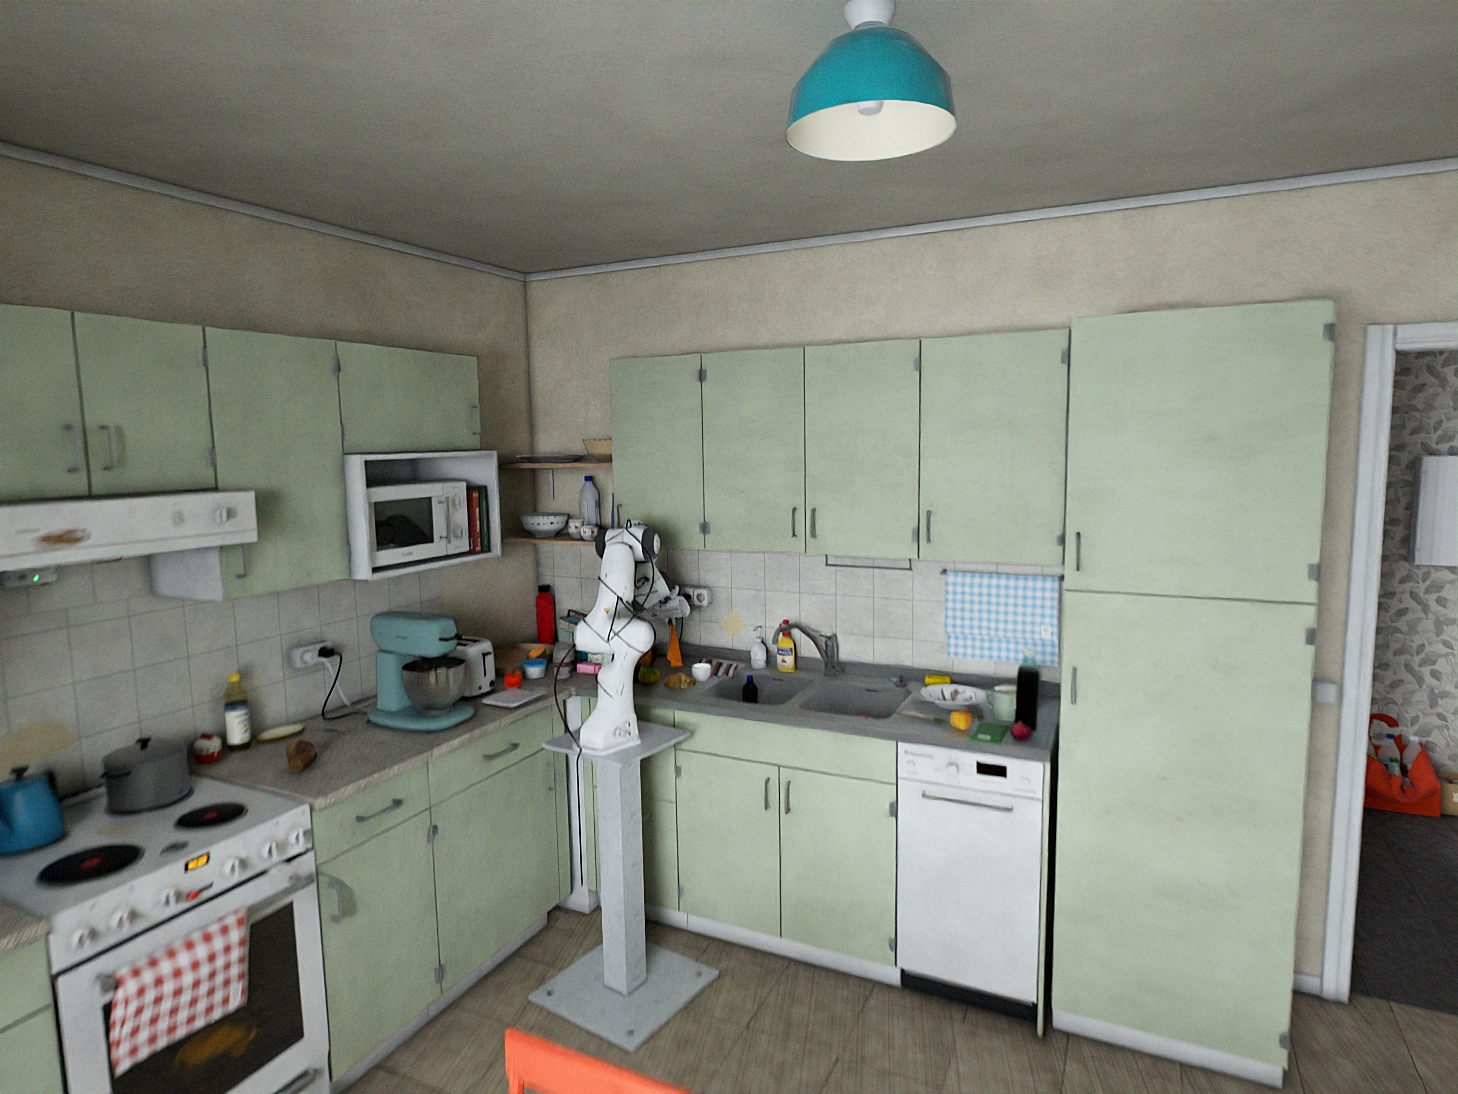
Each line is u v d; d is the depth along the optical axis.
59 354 1.899
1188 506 2.245
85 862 1.894
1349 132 2.156
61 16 1.470
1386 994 2.740
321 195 2.549
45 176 2.144
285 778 2.353
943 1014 2.688
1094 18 1.543
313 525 2.497
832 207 2.782
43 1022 1.679
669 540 3.252
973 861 2.605
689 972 2.901
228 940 1.926
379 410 2.697
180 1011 1.828
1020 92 1.872
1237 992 2.323
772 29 1.565
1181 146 2.243
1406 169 2.413
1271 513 2.165
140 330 2.050
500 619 3.731
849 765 2.749
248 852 2.056
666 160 2.287
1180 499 2.251
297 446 2.441
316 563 2.511
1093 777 2.425
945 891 2.655
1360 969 2.872
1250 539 2.192
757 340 3.347
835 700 3.202
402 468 3.200
